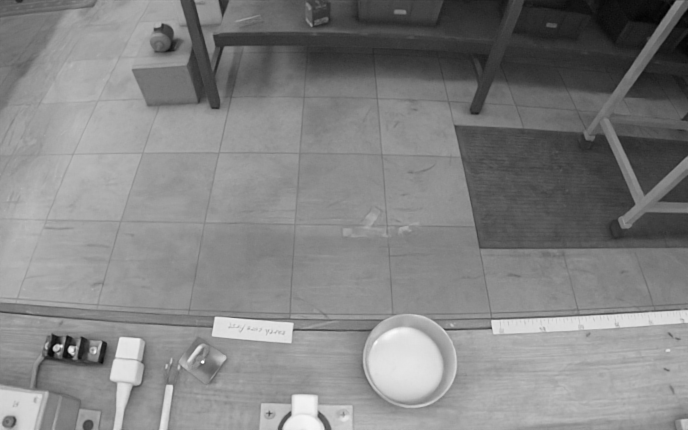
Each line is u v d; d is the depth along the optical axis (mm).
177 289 1321
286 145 1653
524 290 1340
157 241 1413
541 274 1372
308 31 1665
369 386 396
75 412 363
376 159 1623
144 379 392
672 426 367
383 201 1519
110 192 1519
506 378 400
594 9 1891
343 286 1341
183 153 1625
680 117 1841
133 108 1763
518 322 431
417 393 392
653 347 414
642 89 1941
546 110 1809
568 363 407
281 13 1737
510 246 1425
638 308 1302
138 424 369
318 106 1774
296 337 422
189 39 1684
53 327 416
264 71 1895
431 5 1614
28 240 1399
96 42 2041
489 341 421
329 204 1508
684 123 1519
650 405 380
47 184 1536
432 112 1772
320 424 331
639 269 1383
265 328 425
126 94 1813
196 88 1731
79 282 1320
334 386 396
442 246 1425
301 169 1590
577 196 1547
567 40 1713
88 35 2079
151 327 422
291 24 1691
